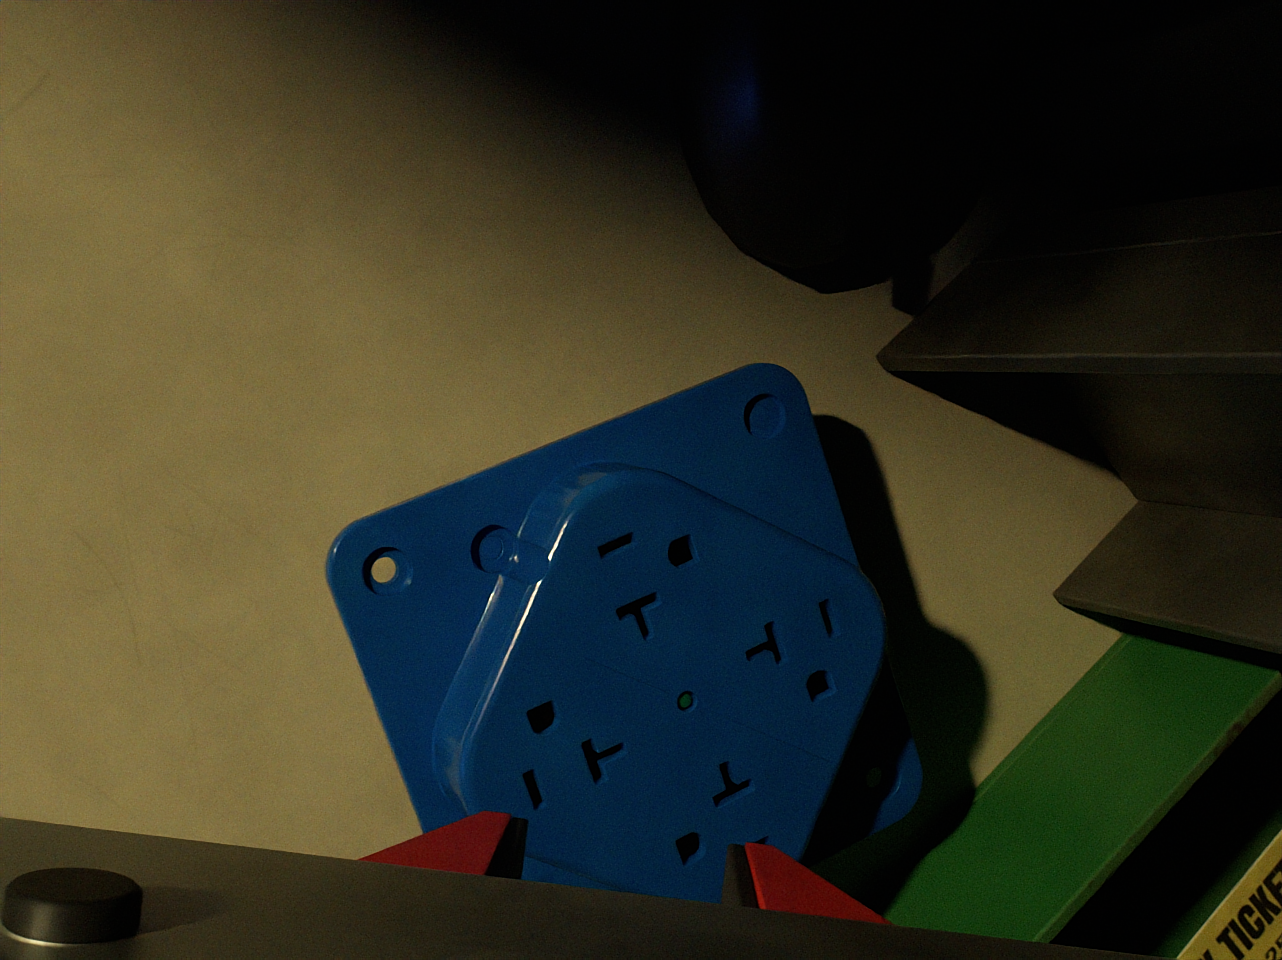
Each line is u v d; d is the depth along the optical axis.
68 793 0.319
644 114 0.353
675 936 0.082
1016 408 0.394
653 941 0.081
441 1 0.335
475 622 0.317
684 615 0.313
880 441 0.381
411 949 0.075
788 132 0.334
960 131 0.383
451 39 0.336
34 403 0.311
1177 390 0.356
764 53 0.331
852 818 0.353
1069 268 0.341
